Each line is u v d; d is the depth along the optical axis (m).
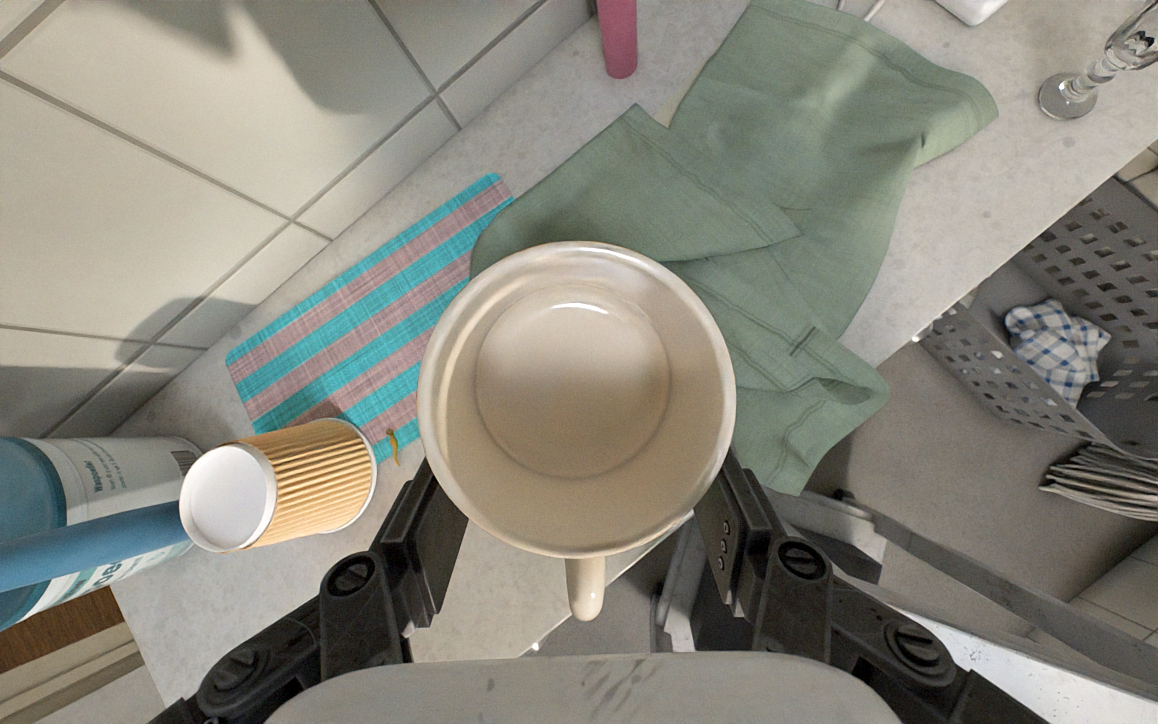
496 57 0.321
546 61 0.348
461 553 0.305
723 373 0.109
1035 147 0.283
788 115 0.300
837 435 0.279
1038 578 0.961
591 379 0.184
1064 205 0.276
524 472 0.151
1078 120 0.282
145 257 0.269
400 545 0.092
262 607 0.322
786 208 0.296
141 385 0.346
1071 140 0.281
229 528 0.250
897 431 1.043
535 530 0.111
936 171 0.291
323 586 0.085
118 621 1.293
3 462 0.255
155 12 0.188
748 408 0.270
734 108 0.314
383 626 0.077
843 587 0.087
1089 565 0.950
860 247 0.279
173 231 0.267
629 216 0.297
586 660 0.065
